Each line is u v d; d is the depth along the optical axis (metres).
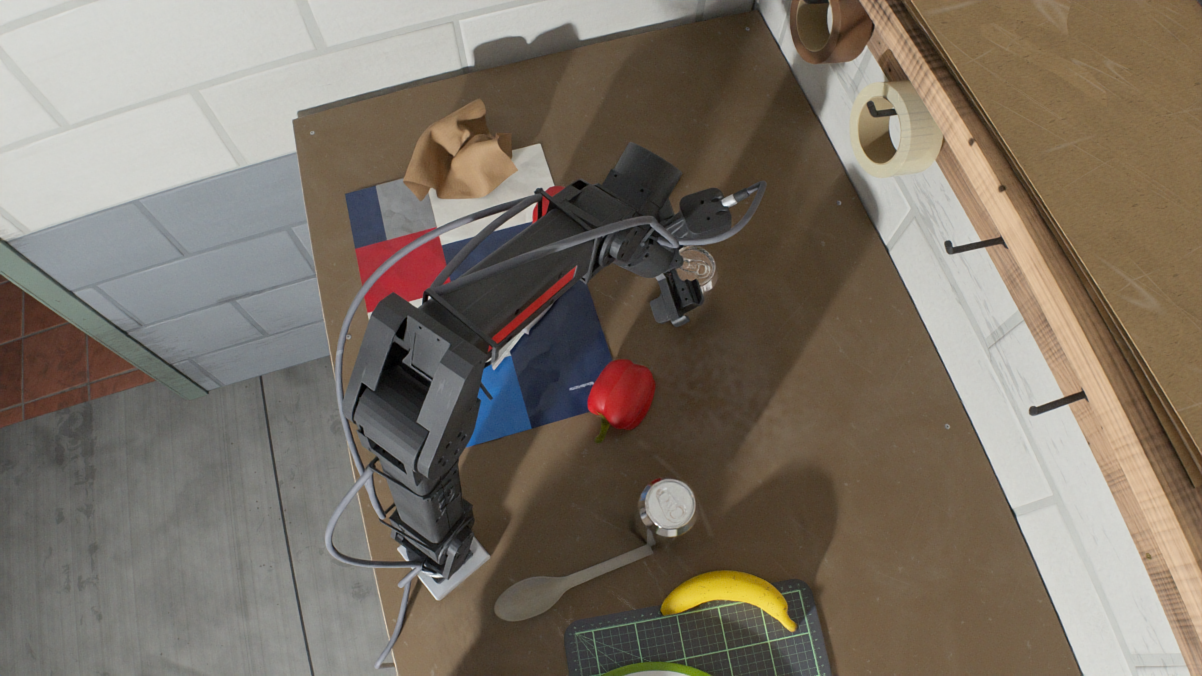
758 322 1.021
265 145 1.195
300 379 1.926
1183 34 0.461
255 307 1.625
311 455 1.851
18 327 1.969
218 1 0.925
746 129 1.142
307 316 1.732
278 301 1.634
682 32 1.215
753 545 0.909
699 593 0.851
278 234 1.421
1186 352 0.369
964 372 0.961
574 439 0.956
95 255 1.285
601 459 0.947
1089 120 0.427
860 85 1.011
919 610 0.881
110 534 1.762
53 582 1.711
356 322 1.012
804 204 1.093
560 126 1.138
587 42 1.221
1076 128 0.424
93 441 1.850
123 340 1.545
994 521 0.922
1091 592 0.807
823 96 1.121
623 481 0.937
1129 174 0.413
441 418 0.523
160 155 1.131
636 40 1.207
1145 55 0.451
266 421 1.882
